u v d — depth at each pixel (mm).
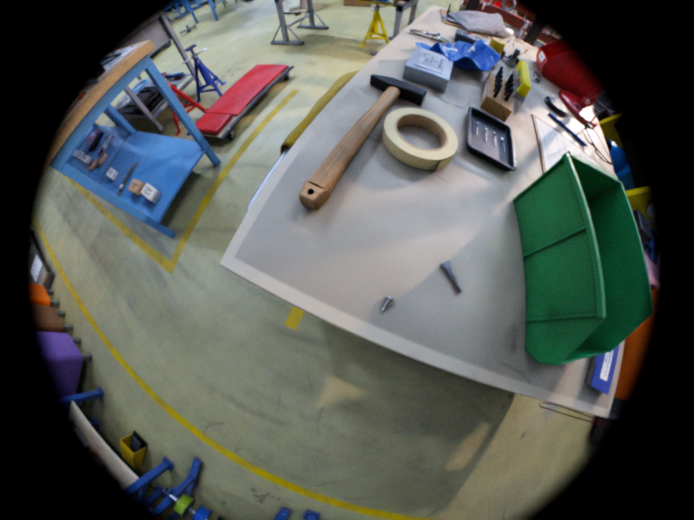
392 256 268
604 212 191
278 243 273
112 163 1118
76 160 1199
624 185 409
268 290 260
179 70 1685
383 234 274
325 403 940
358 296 258
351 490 809
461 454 842
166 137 1125
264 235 275
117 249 1130
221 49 1738
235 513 737
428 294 257
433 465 835
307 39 1673
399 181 291
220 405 925
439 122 290
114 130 1237
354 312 254
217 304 1047
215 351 992
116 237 1152
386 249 270
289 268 266
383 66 365
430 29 445
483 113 312
